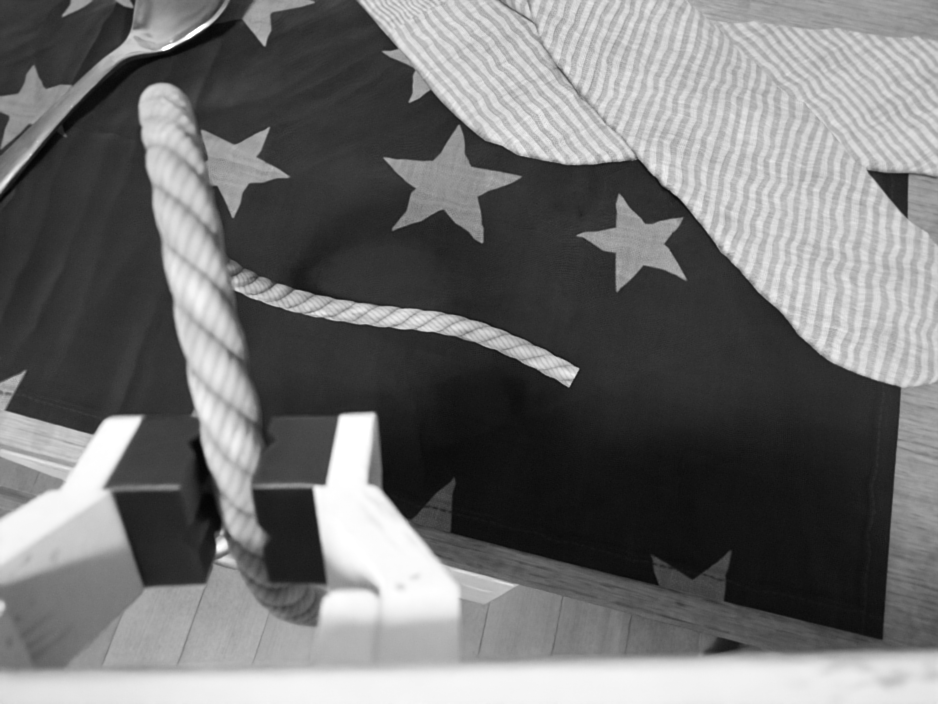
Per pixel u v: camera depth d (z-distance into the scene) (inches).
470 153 11.92
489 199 11.59
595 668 2.35
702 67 11.99
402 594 2.92
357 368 10.59
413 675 2.32
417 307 10.94
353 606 2.87
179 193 3.77
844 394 10.57
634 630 36.78
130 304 10.87
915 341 10.65
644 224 11.50
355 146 11.93
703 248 11.34
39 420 10.25
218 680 2.30
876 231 11.31
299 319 10.84
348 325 10.82
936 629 9.52
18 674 2.34
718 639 36.70
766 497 10.04
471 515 9.88
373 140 11.98
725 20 13.07
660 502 9.99
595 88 11.85
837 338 10.65
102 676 2.32
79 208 11.43
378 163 11.81
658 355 10.74
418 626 2.80
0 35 12.60
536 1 11.50
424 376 10.57
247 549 4.13
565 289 11.09
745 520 9.92
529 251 11.28
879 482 10.14
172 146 3.93
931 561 9.82
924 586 9.70
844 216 11.39
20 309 10.81
